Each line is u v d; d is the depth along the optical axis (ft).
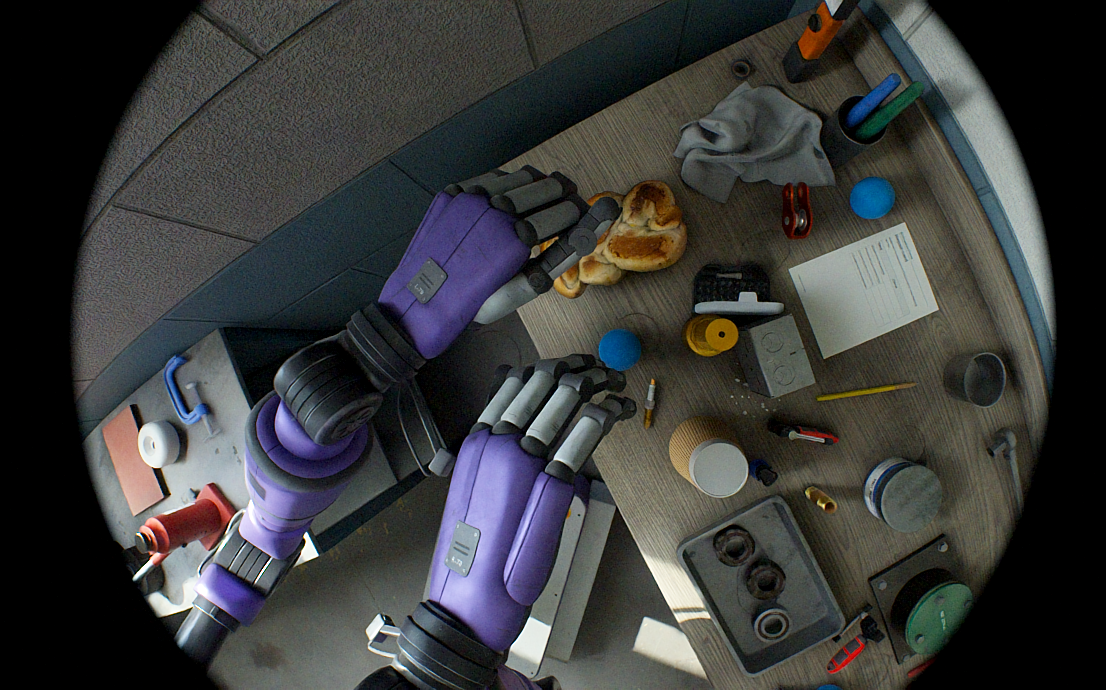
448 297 1.384
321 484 1.467
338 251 2.591
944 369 1.986
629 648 5.059
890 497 1.854
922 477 1.836
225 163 1.471
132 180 1.250
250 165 1.557
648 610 5.039
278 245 2.178
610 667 5.082
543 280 1.431
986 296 1.933
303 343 3.439
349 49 1.318
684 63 2.444
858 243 2.049
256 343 2.913
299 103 1.417
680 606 2.135
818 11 1.646
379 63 1.441
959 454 1.975
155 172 1.296
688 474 1.846
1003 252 1.747
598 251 1.984
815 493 1.977
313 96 1.422
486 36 1.570
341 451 1.555
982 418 1.961
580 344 2.206
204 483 2.617
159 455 2.458
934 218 2.002
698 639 2.121
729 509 2.113
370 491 3.721
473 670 1.006
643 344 2.170
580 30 1.781
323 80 1.381
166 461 2.498
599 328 2.196
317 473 1.466
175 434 2.571
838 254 2.061
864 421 2.040
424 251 1.436
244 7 0.973
